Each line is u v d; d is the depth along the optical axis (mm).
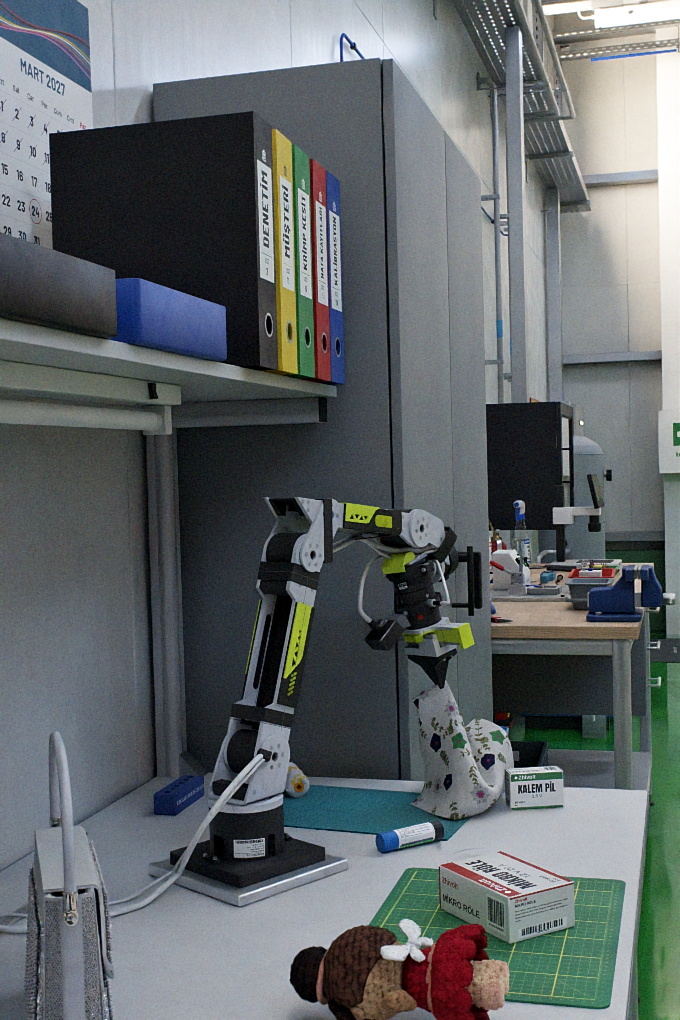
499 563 3658
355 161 2022
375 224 2018
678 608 8825
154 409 1603
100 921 1085
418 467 2144
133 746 2018
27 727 1693
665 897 3640
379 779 2019
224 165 1565
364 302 2029
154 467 2051
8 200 1637
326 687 2076
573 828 1719
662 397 8788
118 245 1608
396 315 2018
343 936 1132
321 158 2037
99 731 1901
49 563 1760
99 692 1904
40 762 1726
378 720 2055
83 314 1127
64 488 1806
